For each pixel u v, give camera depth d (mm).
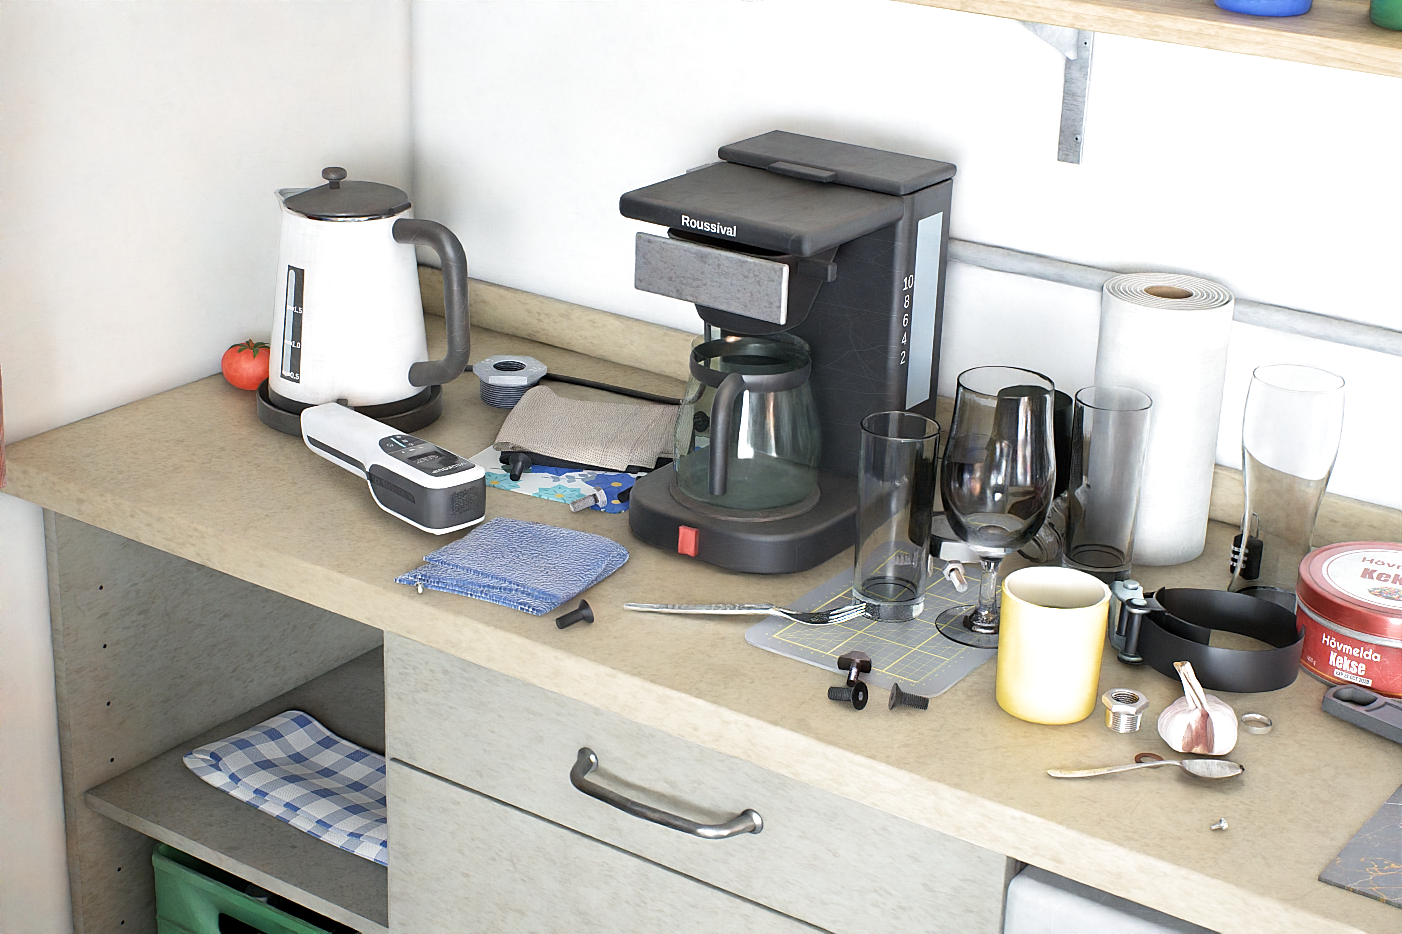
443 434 2264
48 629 2303
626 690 1798
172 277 2329
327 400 2230
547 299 2514
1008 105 2145
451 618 1887
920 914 1745
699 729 1766
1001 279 2200
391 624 1929
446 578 1922
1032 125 2136
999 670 1755
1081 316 2163
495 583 1916
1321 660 1820
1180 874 1556
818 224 1872
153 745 2434
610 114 2410
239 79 2341
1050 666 1719
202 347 2386
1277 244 2033
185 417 2283
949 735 1720
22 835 2340
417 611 1907
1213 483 2115
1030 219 2165
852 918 1785
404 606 1914
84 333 2251
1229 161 2037
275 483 2132
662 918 1901
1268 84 1997
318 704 2561
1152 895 1573
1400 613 1779
